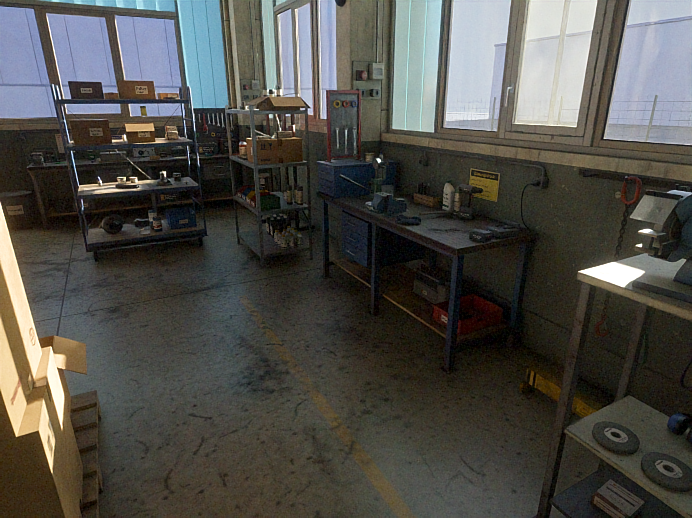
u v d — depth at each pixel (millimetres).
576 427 1681
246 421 2474
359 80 4114
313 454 2242
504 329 3384
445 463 2185
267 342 3288
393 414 2528
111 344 3265
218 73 7444
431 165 3831
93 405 2407
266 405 2605
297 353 3144
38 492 1380
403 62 4099
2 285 1395
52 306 3875
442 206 3543
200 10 7045
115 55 6661
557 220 2820
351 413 2537
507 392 2718
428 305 3466
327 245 4392
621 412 1762
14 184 6480
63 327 3513
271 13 6734
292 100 4370
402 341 3299
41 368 1632
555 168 2772
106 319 3641
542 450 2265
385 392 2720
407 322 3584
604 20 2420
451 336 2832
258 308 3831
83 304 3913
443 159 3682
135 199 7315
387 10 4095
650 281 1414
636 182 2321
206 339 3331
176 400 2650
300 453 2248
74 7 6257
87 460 2019
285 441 2328
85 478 1950
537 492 2021
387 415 2520
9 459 1309
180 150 7423
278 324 3555
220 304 3908
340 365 3000
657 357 2410
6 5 5920
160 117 7196
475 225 3078
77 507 1687
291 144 4564
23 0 5979
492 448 2279
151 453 2250
